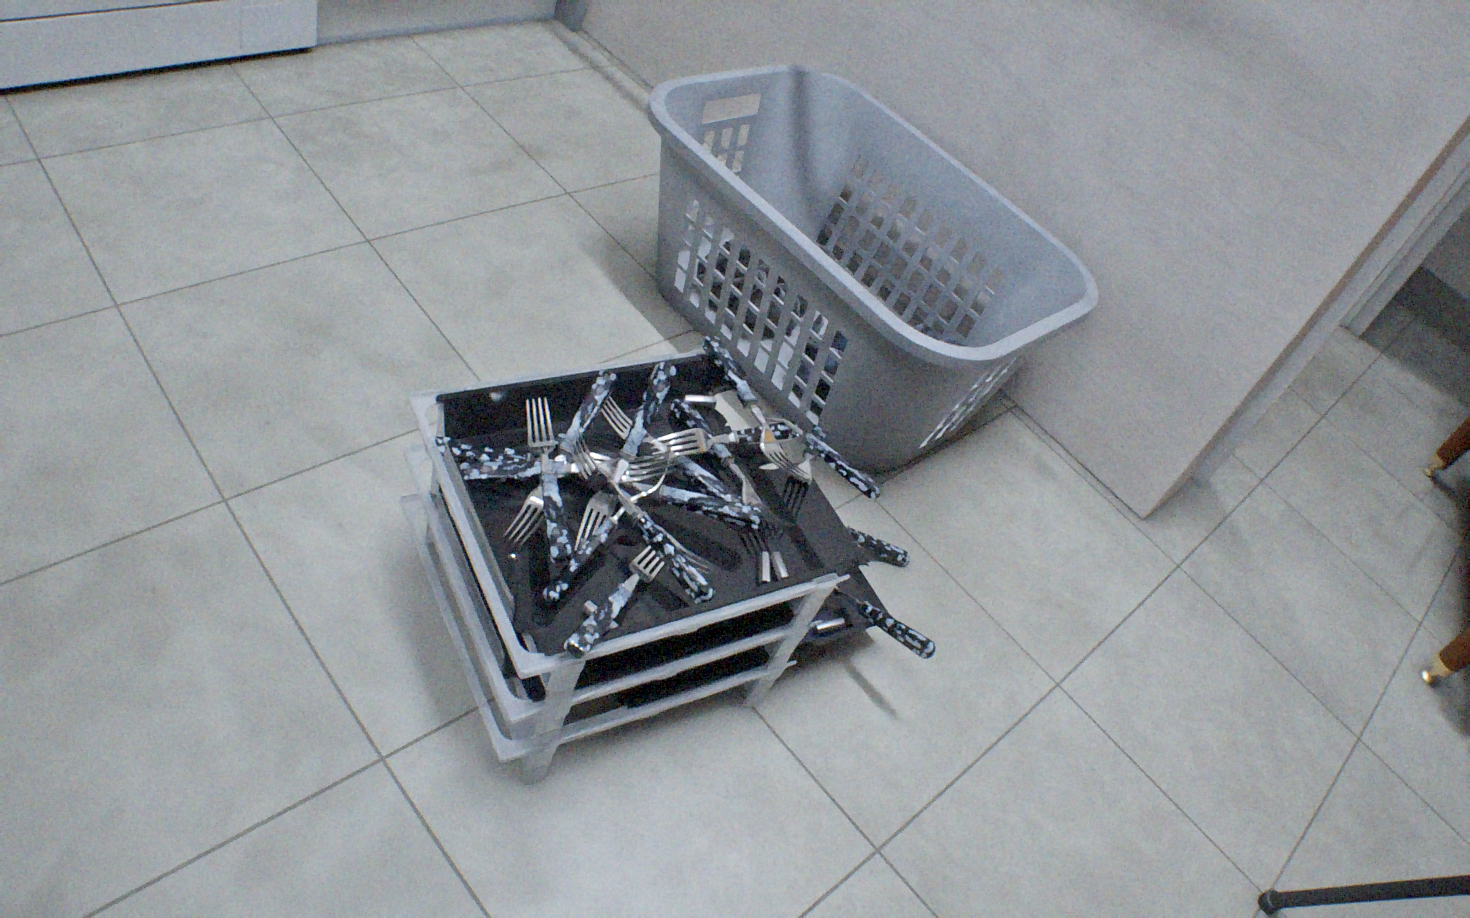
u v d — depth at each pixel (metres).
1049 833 1.005
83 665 0.827
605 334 1.333
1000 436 1.433
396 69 1.641
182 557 0.930
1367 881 1.072
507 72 1.735
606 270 1.427
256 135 1.411
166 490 0.973
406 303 1.263
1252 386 1.218
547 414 0.913
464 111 1.608
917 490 1.304
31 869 0.707
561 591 0.803
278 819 0.795
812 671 1.064
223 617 0.902
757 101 1.667
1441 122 0.966
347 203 1.364
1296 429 1.707
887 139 1.439
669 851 0.882
